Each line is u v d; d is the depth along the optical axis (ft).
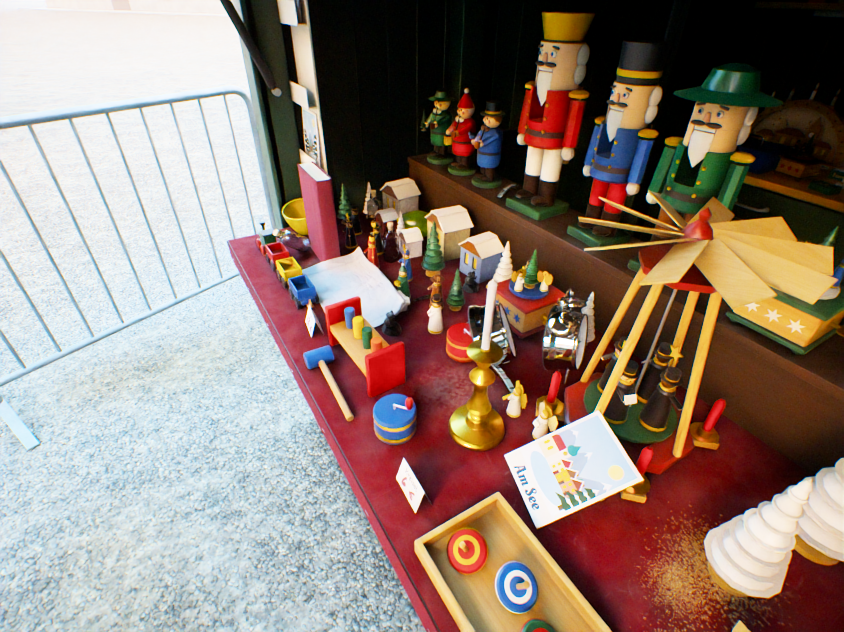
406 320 3.085
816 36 6.448
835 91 6.446
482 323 2.431
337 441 2.242
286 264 3.474
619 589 1.703
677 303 2.454
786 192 5.685
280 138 3.848
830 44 6.346
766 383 2.187
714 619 1.626
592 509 1.967
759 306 2.158
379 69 4.177
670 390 2.014
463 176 4.082
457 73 4.425
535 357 2.791
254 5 3.290
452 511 1.948
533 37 4.865
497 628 1.574
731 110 2.078
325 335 2.934
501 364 2.705
